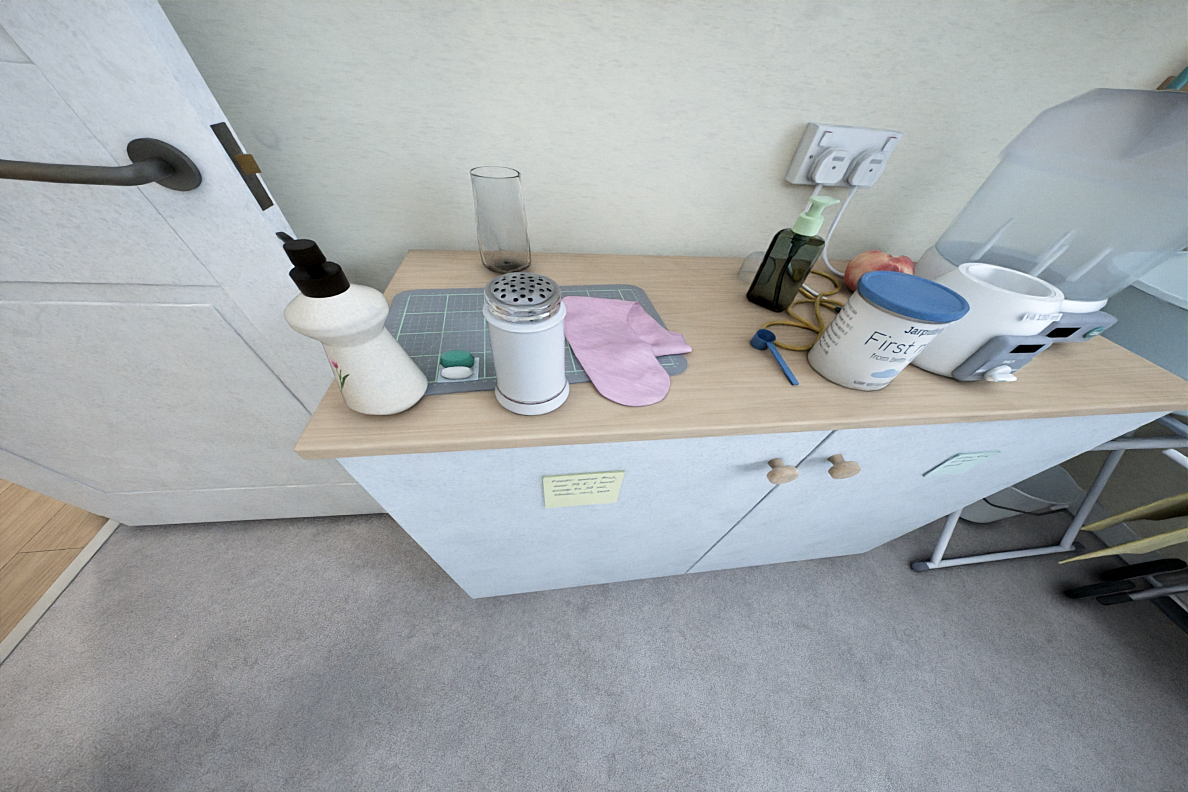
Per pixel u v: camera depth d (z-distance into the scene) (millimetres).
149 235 437
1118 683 950
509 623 934
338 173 546
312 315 260
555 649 902
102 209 411
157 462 799
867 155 577
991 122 605
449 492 445
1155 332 639
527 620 942
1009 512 1162
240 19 418
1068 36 527
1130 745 860
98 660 817
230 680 811
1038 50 536
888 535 935
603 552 732
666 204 644
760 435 431
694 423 384
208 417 700
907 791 773
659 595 1012
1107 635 1033
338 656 857
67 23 304
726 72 511
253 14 416
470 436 347
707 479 512
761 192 648
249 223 437
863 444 486
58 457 753
